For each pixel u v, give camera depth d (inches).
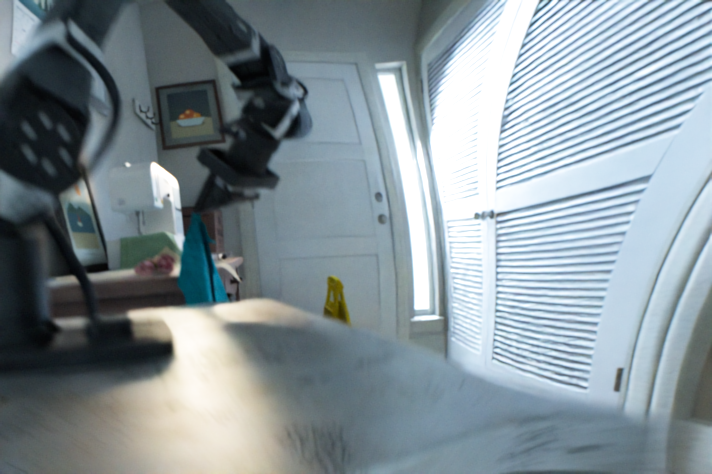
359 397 4.80
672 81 41.84
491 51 58.53
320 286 97.99
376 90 82.84
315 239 96.05
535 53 53.08
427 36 73.02
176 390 6.10
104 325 8.72
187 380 6.54
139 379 6.87
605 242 43.79
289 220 97.26
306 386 5.55
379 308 94.55
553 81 50.43
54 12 8.96
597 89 46.78
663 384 40.52
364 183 90.09
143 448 4.29
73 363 7.89
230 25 14.89
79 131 9.19
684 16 42.78
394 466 3.08
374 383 5.18
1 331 8.10
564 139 48.63
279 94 18.07
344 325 9.28
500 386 3.96
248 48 15.95
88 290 8.93
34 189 7.64
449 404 3.87
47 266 47.09
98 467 3.94
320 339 8.19
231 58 16.83
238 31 15.20
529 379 53.06
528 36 54.15
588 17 48.71
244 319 11.60
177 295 24.75
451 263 82.09
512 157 54.39
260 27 87.50
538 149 50.50
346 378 5.60
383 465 3.11
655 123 42.53
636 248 41.81
